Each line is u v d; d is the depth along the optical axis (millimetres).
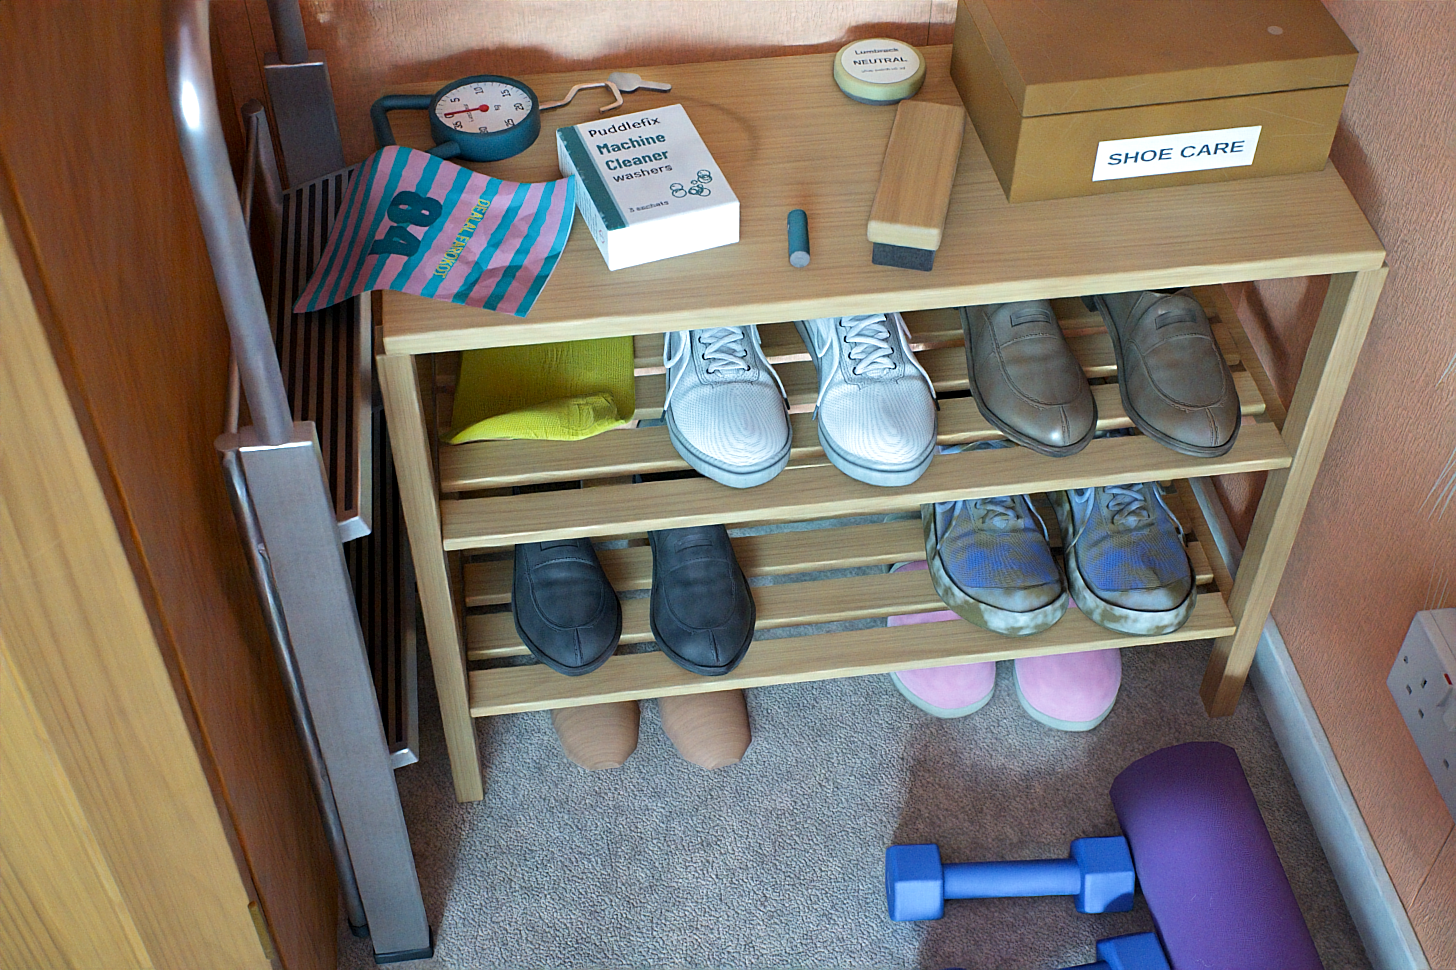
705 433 1374
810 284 1232
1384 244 1374
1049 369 1420
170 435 1027
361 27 1380
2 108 755
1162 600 1524
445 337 1198
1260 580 1520
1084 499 1583
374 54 1399
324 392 1223
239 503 1116
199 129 891
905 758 1628
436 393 1586
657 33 1420
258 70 1395
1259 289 1617
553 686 1519
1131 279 1246
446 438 1399
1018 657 1556
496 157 1321
